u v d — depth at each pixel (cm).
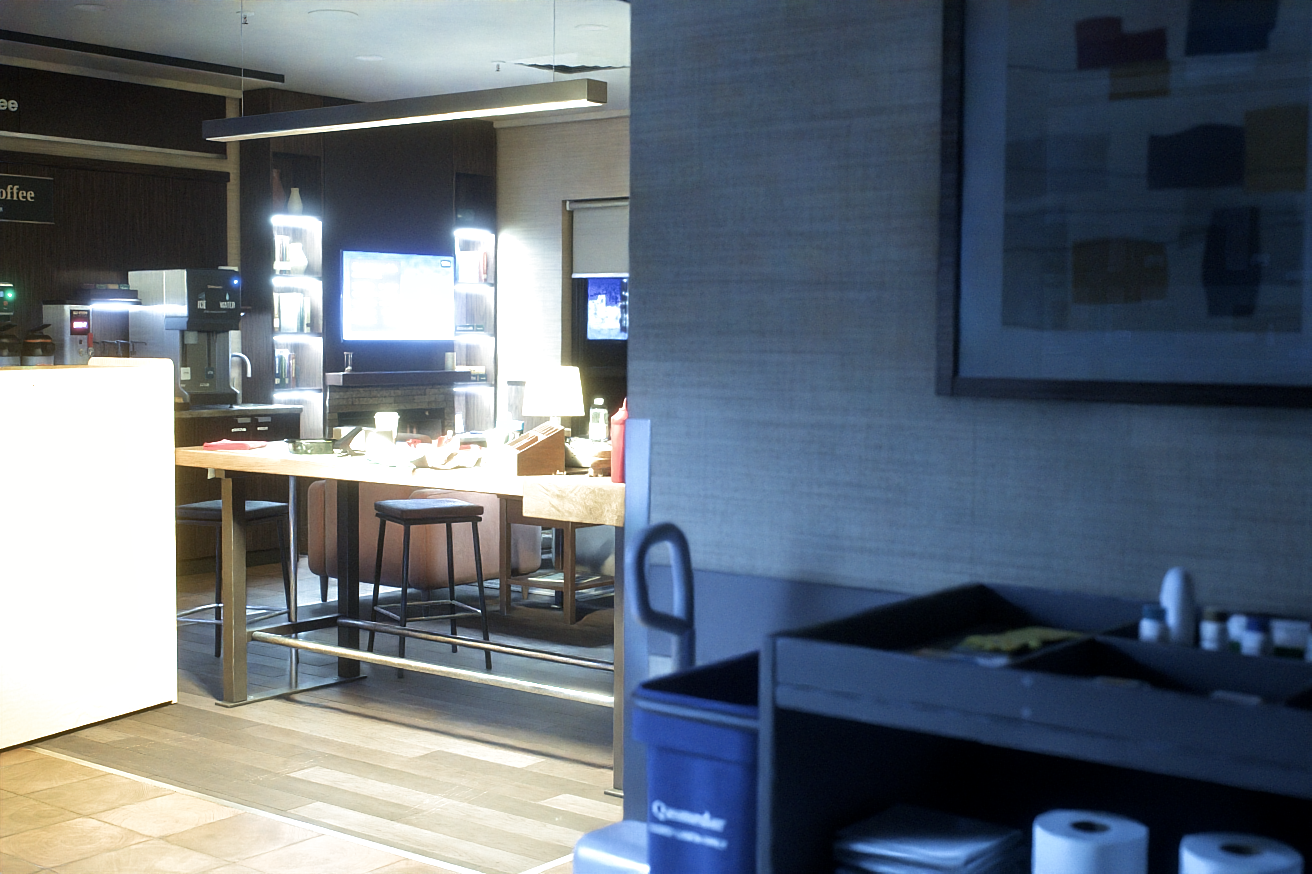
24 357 853.1
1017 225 212.9
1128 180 203.7
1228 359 197.3
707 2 242.2
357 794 480.8
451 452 513.0
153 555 580.0
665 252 249.1
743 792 183.2
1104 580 209.3
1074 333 208.9
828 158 231.0
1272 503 196.2
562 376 783.8
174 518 588.9
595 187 1069.9
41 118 878.6
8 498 520.9
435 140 1074.0
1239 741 145.3
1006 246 214.0
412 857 423.7
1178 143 199.7
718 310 243.7
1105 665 178.8
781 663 174.3
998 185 214.3
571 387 786.1
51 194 883.3
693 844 188.1
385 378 1027.1
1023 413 215.0
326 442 563.0
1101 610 203.6
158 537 581.9
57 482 538.9
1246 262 195.4
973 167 216.3
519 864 419.2
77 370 545.0
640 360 253.0
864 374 229.1
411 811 464.3
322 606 802.5
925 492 224.2
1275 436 195.6
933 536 223.8
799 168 234.0
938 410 222.5
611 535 811.0
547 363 1102.1
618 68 886.4
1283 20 191.5
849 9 227.8
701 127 243.9
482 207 1127.4
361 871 412.9
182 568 895.0
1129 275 204.2
